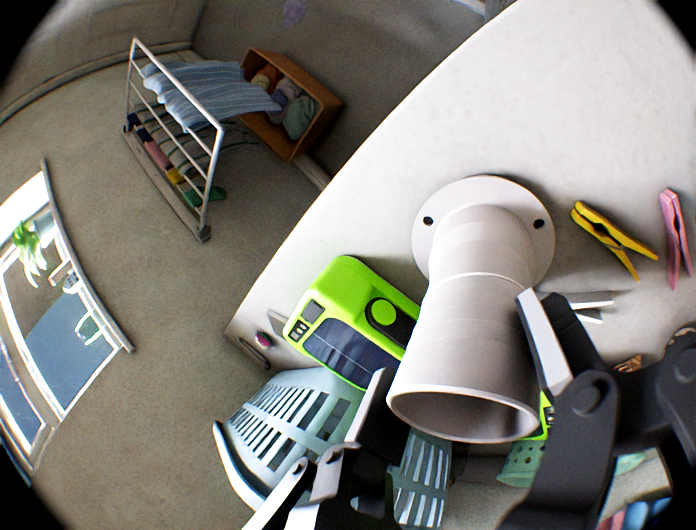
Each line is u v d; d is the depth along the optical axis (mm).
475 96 89
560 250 110
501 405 70
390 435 70
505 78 76
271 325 339
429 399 84
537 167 94
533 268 95
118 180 530
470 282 77
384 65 758
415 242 148
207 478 377
